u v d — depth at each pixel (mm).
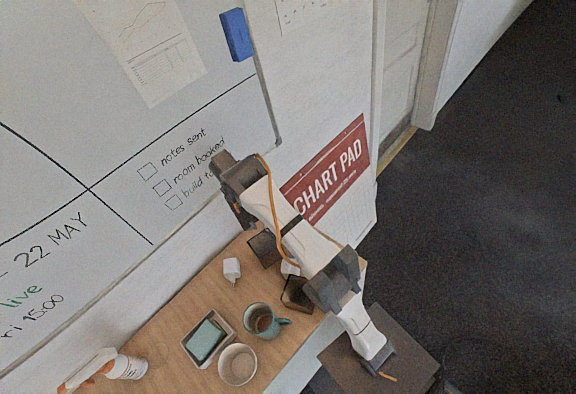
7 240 424
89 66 398
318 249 414
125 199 547
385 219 1749
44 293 503
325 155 1108
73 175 449
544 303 1271
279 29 656
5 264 438
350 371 655
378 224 1735
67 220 474
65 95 392
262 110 733
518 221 1568
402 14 1353
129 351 715
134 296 698
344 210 1386
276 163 911
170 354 695
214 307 765
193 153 630
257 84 676
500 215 1616
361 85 1085
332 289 413
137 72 452
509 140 2002
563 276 1335
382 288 1473
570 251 1408
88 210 496
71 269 520
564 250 1415
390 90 1689
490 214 1633
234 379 621
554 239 1462
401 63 1615
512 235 1520
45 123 390
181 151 602
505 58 2770
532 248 1450
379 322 729
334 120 1056
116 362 597
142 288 708
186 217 702
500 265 1424
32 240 448
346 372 655
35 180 413
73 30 368
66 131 413
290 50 718
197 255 822
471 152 1987
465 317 1295
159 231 654
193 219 744
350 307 475
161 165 579
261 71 659
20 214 419
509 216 1600
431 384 1136
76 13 364
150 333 739
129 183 539
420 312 1354
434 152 2047
